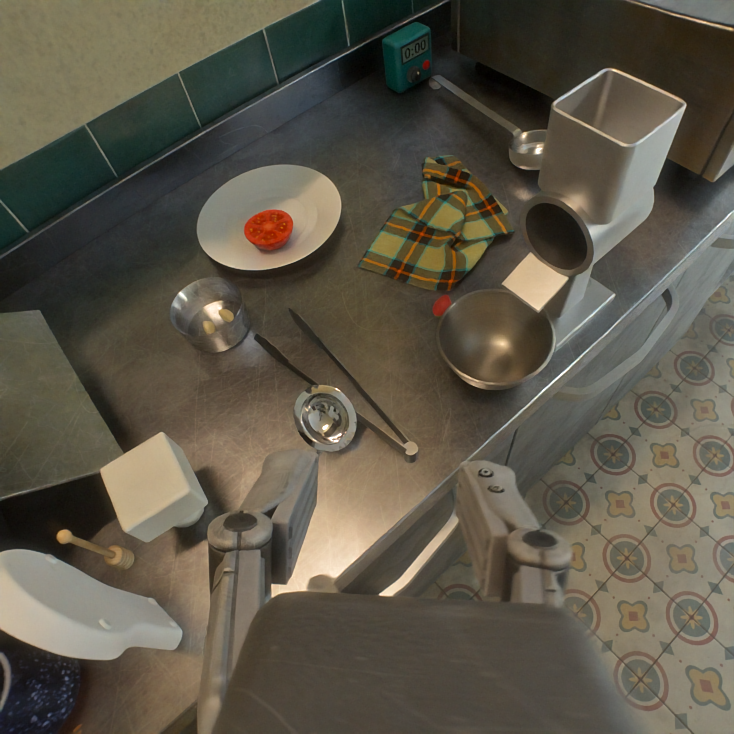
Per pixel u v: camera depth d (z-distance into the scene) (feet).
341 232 2.429
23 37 1.959
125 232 2.579
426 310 2.156
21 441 1.585
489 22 2.611
